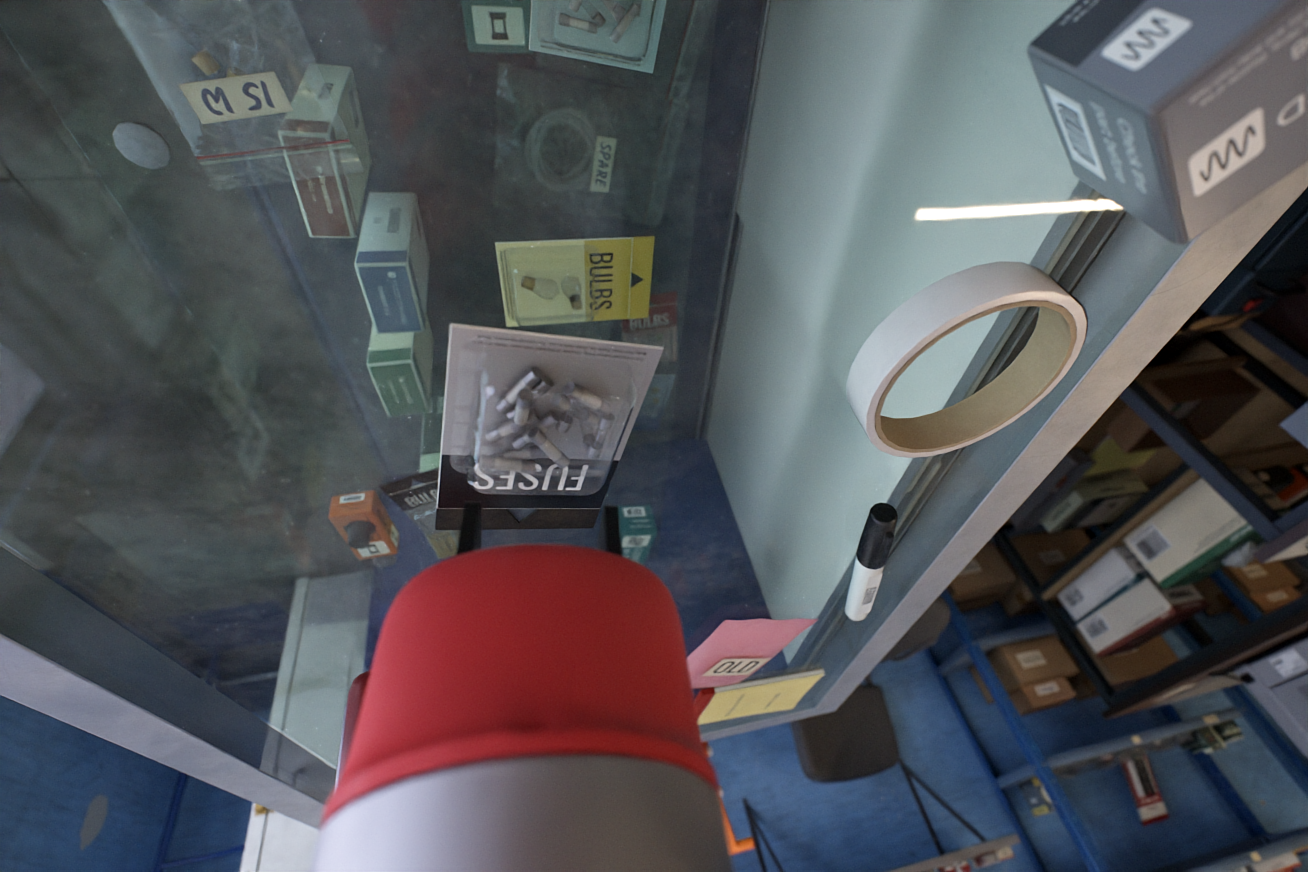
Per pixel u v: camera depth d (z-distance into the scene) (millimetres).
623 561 149
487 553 141
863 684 2316
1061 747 2208
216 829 1880
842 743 2006
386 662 126
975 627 2505
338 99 425
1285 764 1914
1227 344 1864
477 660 118
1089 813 2069
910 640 2065
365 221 510
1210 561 1590
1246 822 2062
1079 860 1974
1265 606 2389
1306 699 1439
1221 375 1818
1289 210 1103
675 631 145
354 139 463
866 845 1964
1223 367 1822
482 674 116
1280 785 2170
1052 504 2153
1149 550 1729
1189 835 2044
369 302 494
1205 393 1755
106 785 1630
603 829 89
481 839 85
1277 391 1753
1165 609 1719
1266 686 1523
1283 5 116
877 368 219
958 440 261
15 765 1379
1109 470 2150
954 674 2365
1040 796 1970
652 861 89
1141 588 1781
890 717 2240
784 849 1942
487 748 94
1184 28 127
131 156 311
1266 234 1142
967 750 2180
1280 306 1544
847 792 2063
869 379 223
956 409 270
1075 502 2122
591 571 140
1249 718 2005
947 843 1982
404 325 518
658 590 149
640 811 93
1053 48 148
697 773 110
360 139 485
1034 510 2237
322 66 461
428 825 87
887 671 2356
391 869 84
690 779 105
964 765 2145
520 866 83
